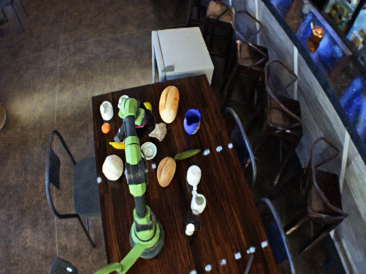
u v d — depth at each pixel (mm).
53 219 2011
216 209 1279
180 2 3875
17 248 1831
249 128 2382
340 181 1909
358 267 1766
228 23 2444
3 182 2105
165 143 1448
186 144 1458
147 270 1097
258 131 2706
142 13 3626
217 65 3169
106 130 1420
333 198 1556
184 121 1439
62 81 2814
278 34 2462
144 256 1085
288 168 2507
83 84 2814
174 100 1519
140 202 824
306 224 2210
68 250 1901
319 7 4203
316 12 2213
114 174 1240
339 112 1581
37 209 2032
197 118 1479
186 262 1133
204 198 1207
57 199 2107
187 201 1287
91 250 1930
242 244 1197
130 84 2870
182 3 3864
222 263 1143
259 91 2282
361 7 3266
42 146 2356
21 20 3422
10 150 2286
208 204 1289
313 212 1490
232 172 1395
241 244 1197
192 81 1714
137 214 868
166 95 1524
